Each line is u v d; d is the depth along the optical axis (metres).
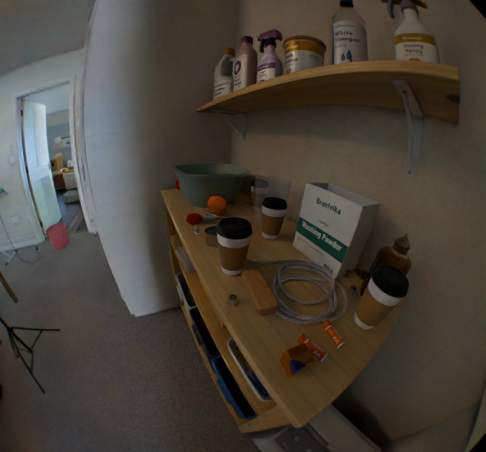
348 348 0.207
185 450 0.422
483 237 0.131
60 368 0.603
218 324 0.503
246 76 0.492
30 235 1.580
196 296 0.597
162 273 1.092
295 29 0.381
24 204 1.415
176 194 0.802
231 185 0.663
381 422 0.269
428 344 0.224
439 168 0.207
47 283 1.180
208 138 0.874
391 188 0.318
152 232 0.950
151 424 0.516
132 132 0.690
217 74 0.631
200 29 0.567
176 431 0.511
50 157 3.618
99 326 0.986
